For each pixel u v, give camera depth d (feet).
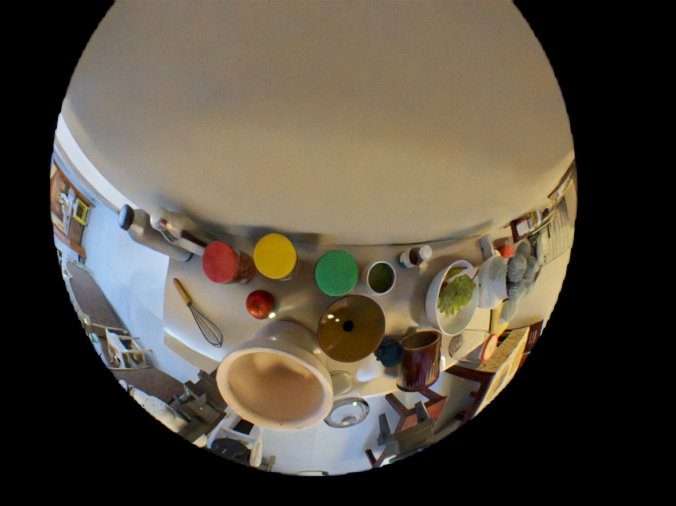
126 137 0.384
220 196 0.804
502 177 0.452
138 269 3.341
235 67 0.271
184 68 0.244
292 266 0.966
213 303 1.177
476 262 1.286
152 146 0.460
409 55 0.224
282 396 0.595
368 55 0.245
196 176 0.647
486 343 0.401
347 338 0.902
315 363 0.573
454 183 0.557
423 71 0.242
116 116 0.273
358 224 1.006
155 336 2.280
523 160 0.307
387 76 0.275
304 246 1.491
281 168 0.573
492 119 0.259
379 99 0.326
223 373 0.442
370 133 0.414
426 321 1.077
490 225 1.126
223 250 0.982
